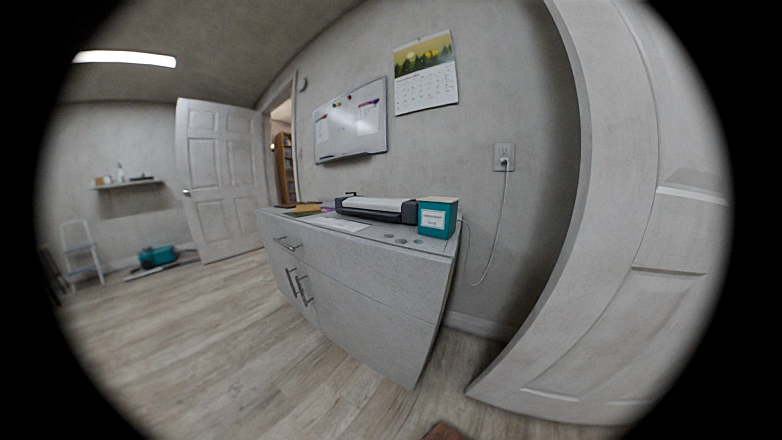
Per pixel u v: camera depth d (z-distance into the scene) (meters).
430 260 0.208
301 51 0.873
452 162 0.536
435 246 0.244
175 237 1.210
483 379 0.268
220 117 1.087
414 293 0.237
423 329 0.244
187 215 0.994
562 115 0.297
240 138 1.317
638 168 0.077
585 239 0.141
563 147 0.323
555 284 0.175
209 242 1.183
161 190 1.041
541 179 0.385
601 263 0.125
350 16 0.567
